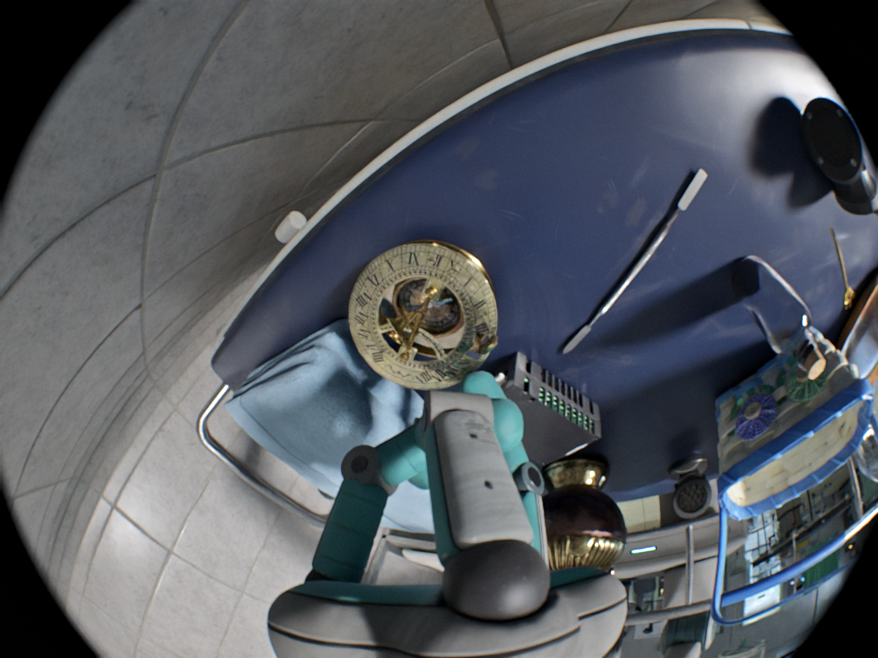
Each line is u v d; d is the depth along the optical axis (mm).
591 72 102
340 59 132
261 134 165
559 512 262
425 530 437
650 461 305
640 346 208
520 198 167
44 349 57
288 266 257
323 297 265
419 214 191
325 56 118
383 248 214
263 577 482
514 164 154
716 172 107
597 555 218
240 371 427
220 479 511
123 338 204
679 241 147
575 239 173
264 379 293
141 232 124
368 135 367
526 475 149
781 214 94
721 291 153
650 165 126
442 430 87
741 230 120
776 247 111
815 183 57
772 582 114
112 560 183
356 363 255
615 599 53
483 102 172
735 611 1699
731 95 66
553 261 187
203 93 73
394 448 127
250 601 418
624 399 252
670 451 284
